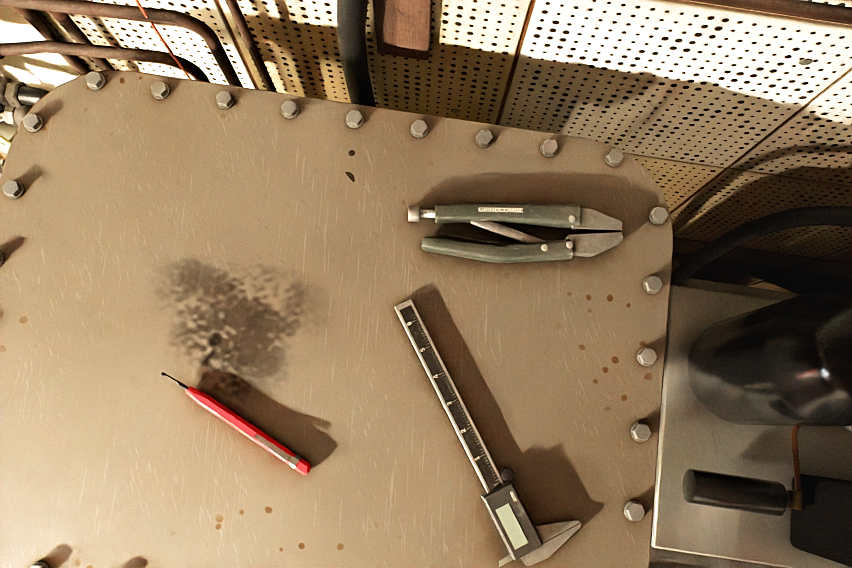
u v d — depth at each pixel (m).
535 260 0.585
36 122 0.599
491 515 0.536
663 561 1.019
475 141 0.615
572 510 0.551
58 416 0.555
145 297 0.577
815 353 0.737
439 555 0.541
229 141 0.608
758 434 1.027
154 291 0.578
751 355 0.820
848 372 0.726
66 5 0.595
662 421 1.029
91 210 0.592
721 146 0.799
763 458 1.020
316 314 0.578
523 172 0.610
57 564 0.531
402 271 0.588
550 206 0.588
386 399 0.565
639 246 0.599
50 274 0.579
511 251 0.579
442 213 0.583
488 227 0.587
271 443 0.544
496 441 0.560
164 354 0.568
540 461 0.558
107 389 0.560
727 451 1.021
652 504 0.554
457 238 0.585
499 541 0.544
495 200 0.604
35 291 0.575
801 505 0.935
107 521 0.539
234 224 0.593
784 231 1.049
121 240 0.587
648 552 0.546
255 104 0.617
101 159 0.602
